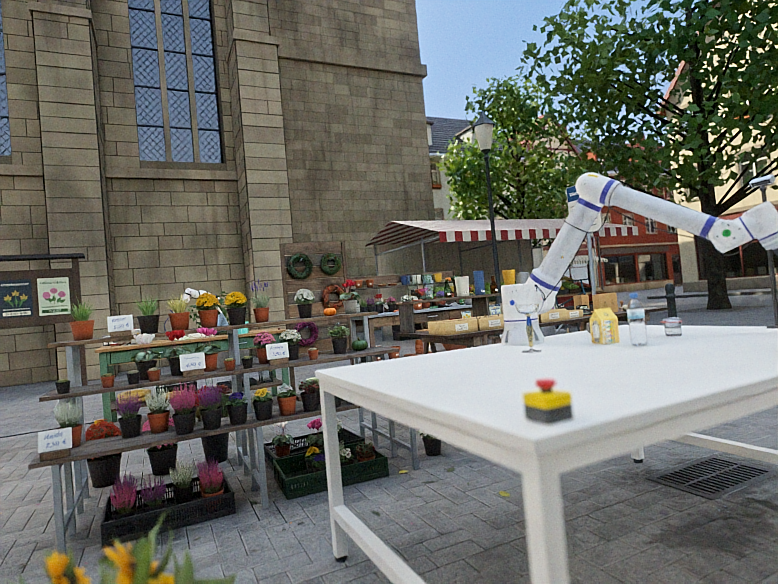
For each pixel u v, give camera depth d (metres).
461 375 1.612
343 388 1.777
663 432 1.036
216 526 2.422
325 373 1.935
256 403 2.621
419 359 2.110
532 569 0.919
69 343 2.761
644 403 1.055
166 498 2.770
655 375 1.339
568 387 1.283
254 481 2.856
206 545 2.232
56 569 0.934
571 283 12.095
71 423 2.430
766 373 1.244
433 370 1.770
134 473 3.379
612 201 2.128
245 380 2.868
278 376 7.555
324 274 5.947
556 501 0.900
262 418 2.629
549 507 0.893
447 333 3.277
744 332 2.064
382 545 1.643
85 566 2.132
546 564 0.884
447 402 1.231
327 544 2.144
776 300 2.111
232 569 2.003
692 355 1.608
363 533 1.740
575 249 2.385
